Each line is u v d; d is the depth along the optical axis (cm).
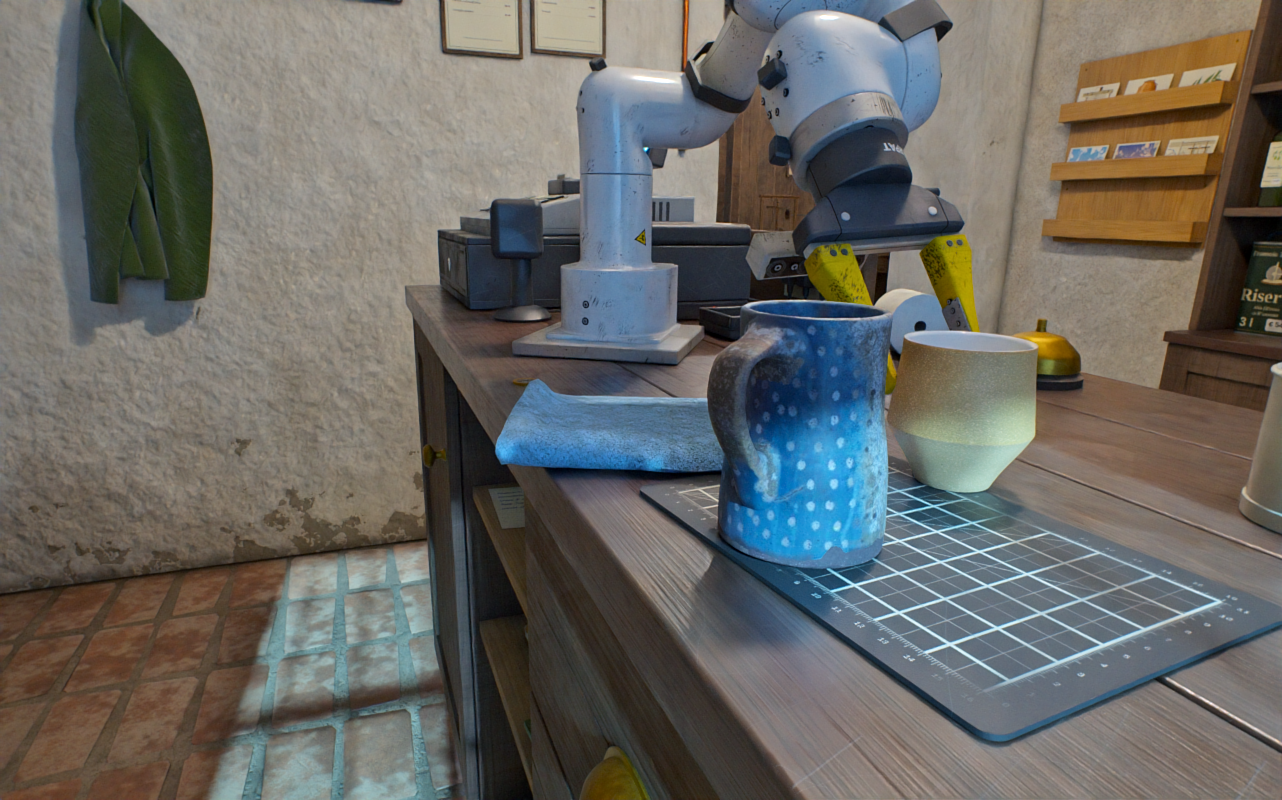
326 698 172.6
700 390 67.9
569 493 43.0
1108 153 267.4
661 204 124.9
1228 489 45.3
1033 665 26.7
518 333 96.7
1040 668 26.6
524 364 77.9
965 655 27.3
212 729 161.9
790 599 31.3
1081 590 32.1
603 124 78.6
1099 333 277.6
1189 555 36.4
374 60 215.4
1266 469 39.8
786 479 32.7
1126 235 257.2
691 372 75.3
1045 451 52.0
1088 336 281.9
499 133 232.1
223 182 209.9
